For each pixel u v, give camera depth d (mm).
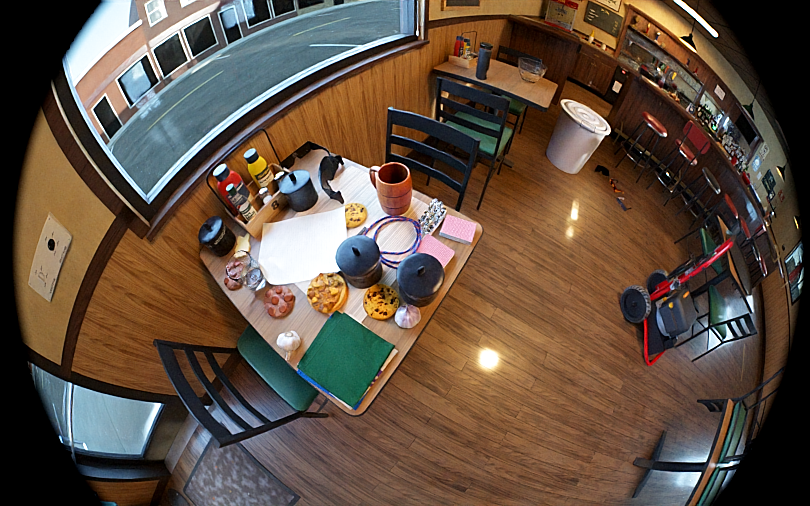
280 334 512
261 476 817
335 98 907
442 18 1071
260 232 688
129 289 440
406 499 825
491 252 1498
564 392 1068
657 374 1002
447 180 977
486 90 1713
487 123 1435
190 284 704
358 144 1228
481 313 1317
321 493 819
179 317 689
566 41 1757
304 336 543
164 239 538
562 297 1343
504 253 1494
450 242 664
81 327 226
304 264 632
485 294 1369
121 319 414
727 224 839
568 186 1800
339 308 571
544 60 2158
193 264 690
